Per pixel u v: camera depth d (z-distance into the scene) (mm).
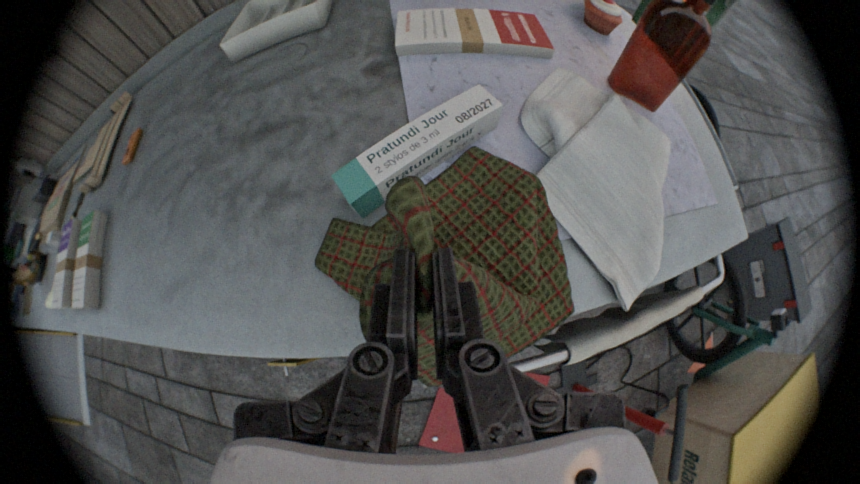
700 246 238
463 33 300
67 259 222
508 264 228
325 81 315
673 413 518
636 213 226
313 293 248
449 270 92
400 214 110
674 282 852
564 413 58
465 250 234
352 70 317
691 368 824
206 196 283
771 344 312
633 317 267
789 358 311
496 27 303
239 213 273
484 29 302
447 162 273
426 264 100
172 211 283
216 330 240
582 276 241
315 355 233
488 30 301
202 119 323
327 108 301
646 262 222
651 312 259
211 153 301
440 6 351
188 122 327
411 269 94
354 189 226
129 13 224
